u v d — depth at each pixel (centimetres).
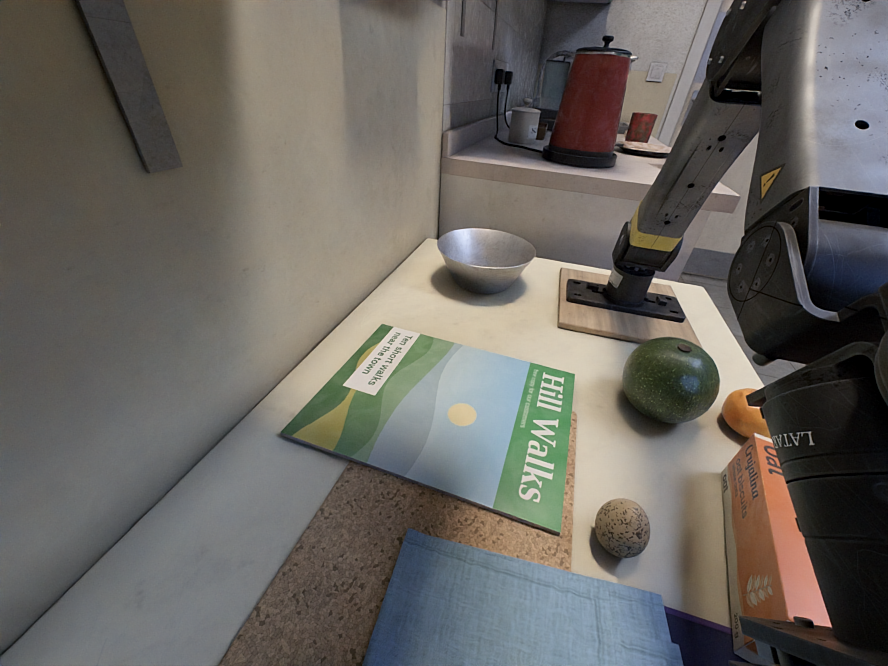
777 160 20.6
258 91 31.1
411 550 27.5
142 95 22.6
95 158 21.3
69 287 21.5
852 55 20.2
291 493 31.3
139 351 26.2
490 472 33.4
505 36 114.0
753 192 22.4
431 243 79.9
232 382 35.4
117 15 20.5
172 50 24.0
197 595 24.9
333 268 48.4
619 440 38.6
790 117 20.3
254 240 34.3
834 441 13.8
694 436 39.8
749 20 26.6
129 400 26.3
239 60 28.8
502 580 26.5
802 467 14.7
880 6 20.5
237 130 30.0
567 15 193.3
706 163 38.0
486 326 54.6
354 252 52.8
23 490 21.4
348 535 28.5
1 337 19.1
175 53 24.2
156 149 24.0
